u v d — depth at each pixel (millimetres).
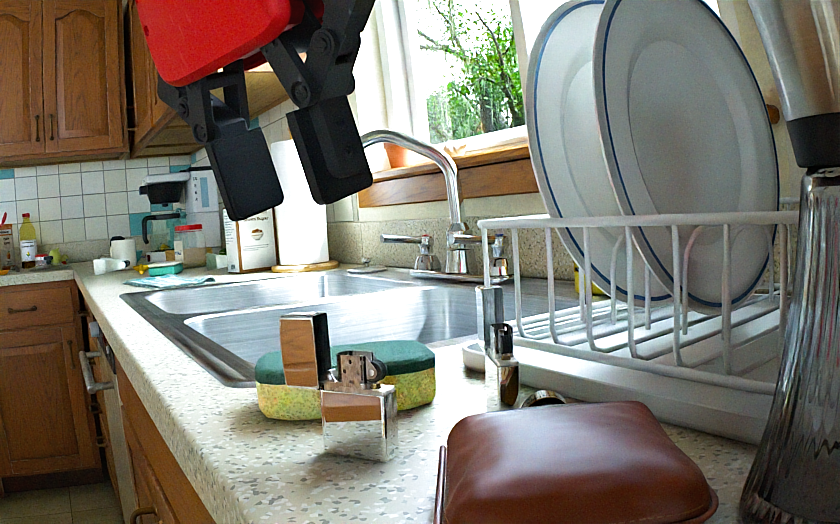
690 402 266
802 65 139
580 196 445
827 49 128
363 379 306
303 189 1469
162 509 806
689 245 361
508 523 179
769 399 267
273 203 323
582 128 457
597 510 172
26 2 2612
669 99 405
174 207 3171
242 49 262
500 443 219
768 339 380
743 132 433
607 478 179
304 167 263
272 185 323
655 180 390
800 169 510
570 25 449
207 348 627
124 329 802
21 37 2613
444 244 1187
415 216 1315
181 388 483
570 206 430
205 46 274
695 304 377
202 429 378
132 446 1113
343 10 232
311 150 261
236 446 344
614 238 456
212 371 524
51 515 2222
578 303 704
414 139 1021
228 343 873
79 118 2709
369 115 1516
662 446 188
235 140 312
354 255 1552
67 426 2434
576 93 459
